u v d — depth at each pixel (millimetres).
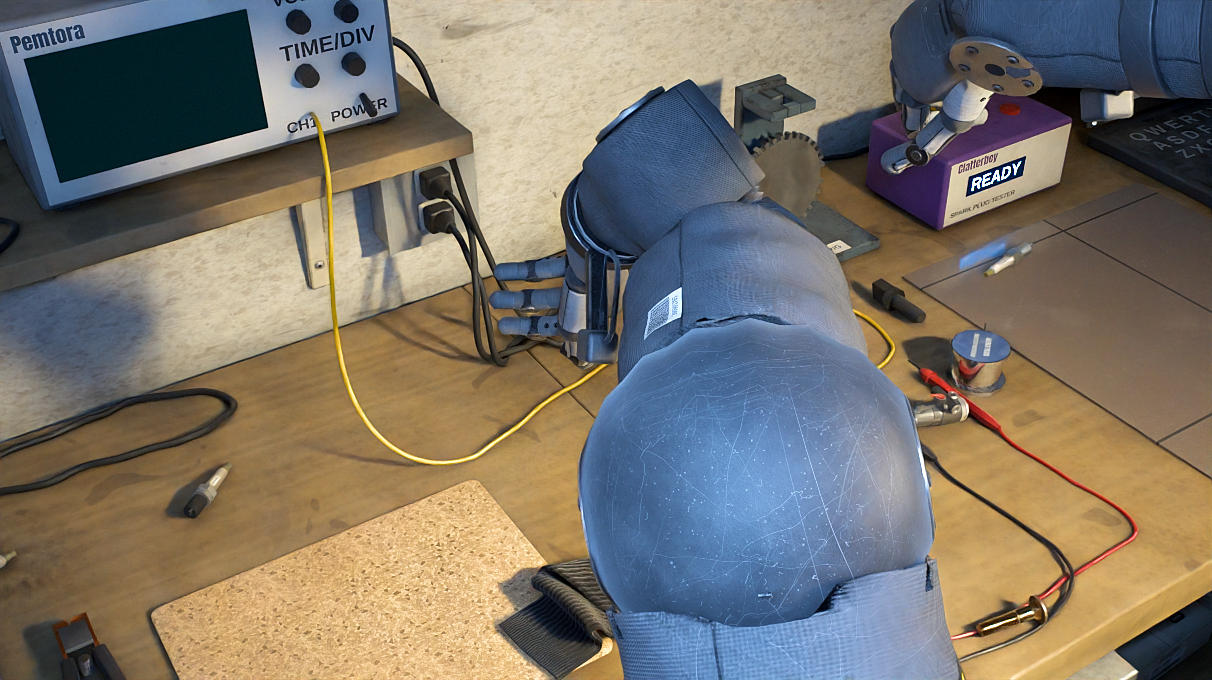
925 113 842
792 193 1474
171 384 1340
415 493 1184
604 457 351
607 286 830
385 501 1176
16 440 1259
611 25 1413
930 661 338
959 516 1143
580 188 745
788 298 398
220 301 1324
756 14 1513
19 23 934
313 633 1047
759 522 326
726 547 327
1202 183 1570
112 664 1010
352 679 1008
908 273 1459
